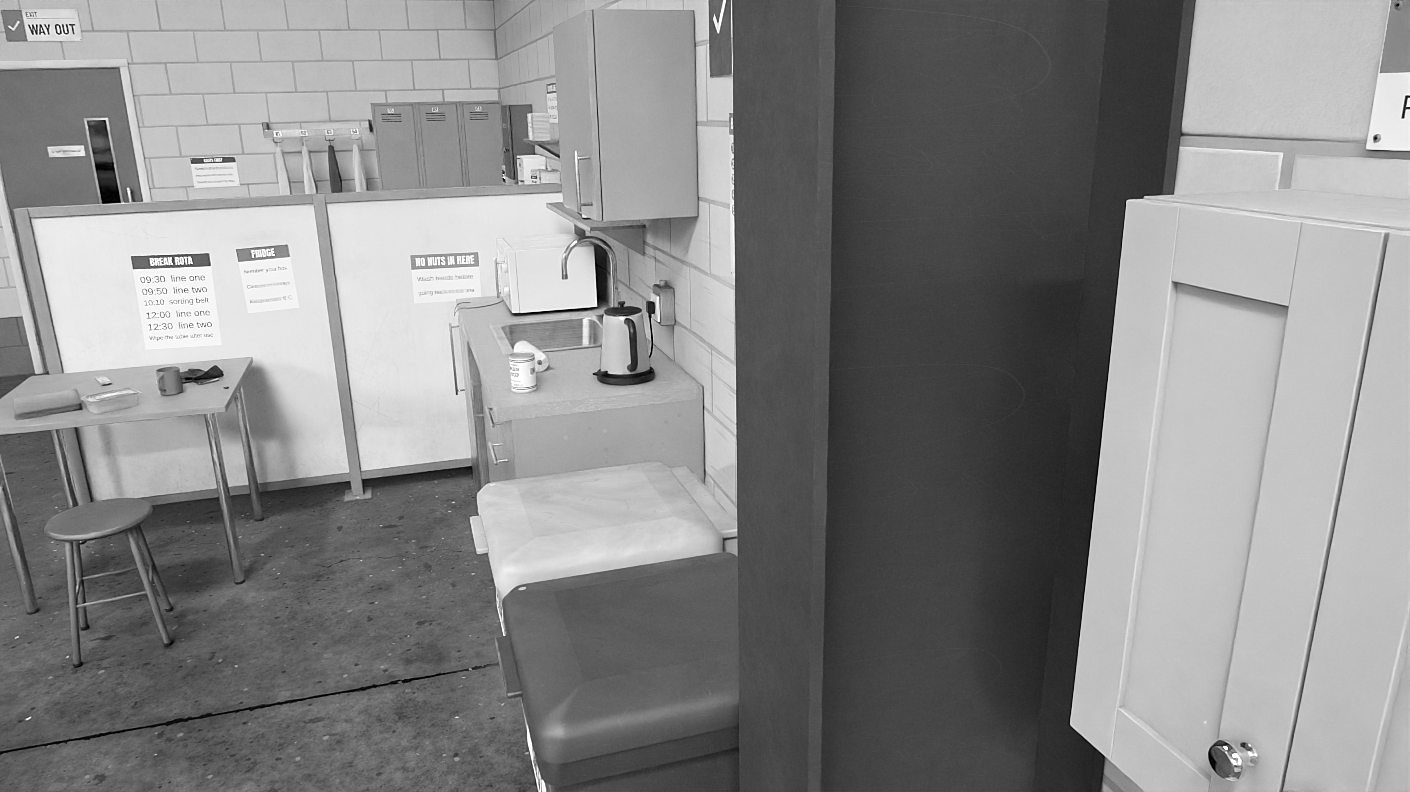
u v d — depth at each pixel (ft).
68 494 12.949
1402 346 2.062
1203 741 2.777
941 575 4.096
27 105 20.725
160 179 21.911
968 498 4.028
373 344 14.183
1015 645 4.338
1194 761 2.819
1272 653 2.479
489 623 10.970
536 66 17.671
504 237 13.985
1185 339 2.688
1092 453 3.962
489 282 14.460
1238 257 2.454
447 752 8.761
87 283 12.805
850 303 3.607
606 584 5.742
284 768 8.572
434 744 8.875
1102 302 3.808
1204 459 2.667
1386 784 2.229
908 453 3.872
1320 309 2.244
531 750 5.628
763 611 3.981
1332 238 2.195
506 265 12.777
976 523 4.077
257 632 10.853
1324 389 2.256
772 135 3.338
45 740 8.990
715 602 5.509
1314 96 2.906
